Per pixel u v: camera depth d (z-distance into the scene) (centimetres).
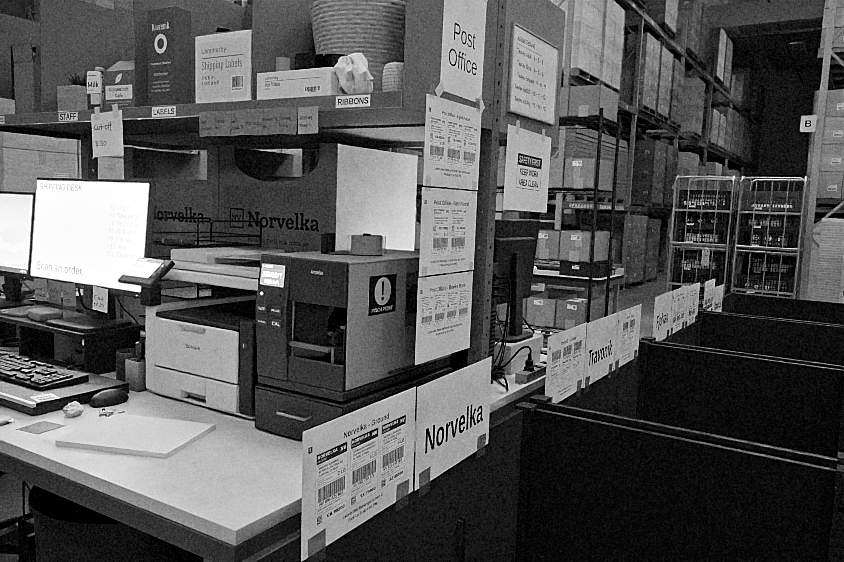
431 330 173.0
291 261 164.4
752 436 285.9
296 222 244.9
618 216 1405.4
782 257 823.6
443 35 166.0
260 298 169.4
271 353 169.2
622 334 278.0
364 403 165.2
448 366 216.9
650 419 307.3
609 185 517.3
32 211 244.3
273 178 266.9
